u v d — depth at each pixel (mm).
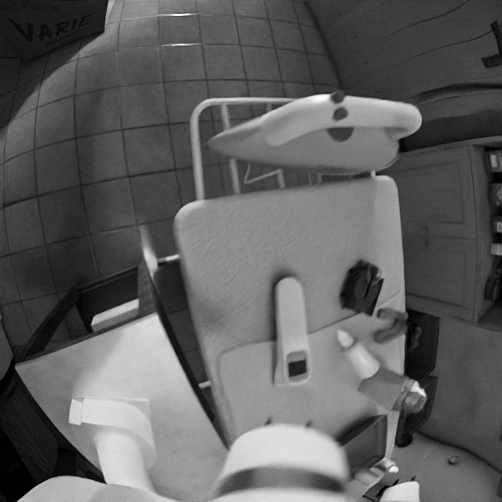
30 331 905
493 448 981
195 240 317
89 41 901
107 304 923
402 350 492
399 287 470
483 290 1042
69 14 601
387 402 383
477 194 963
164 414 420
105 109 992
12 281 866
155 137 1091
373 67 1218
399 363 491
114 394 384
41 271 931
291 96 1337
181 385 430
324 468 104
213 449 461
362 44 1196
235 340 346
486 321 1018
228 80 1200
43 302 937
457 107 1182
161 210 1125
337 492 86
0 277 831
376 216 432
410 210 1322
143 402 400
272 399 374
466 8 579
